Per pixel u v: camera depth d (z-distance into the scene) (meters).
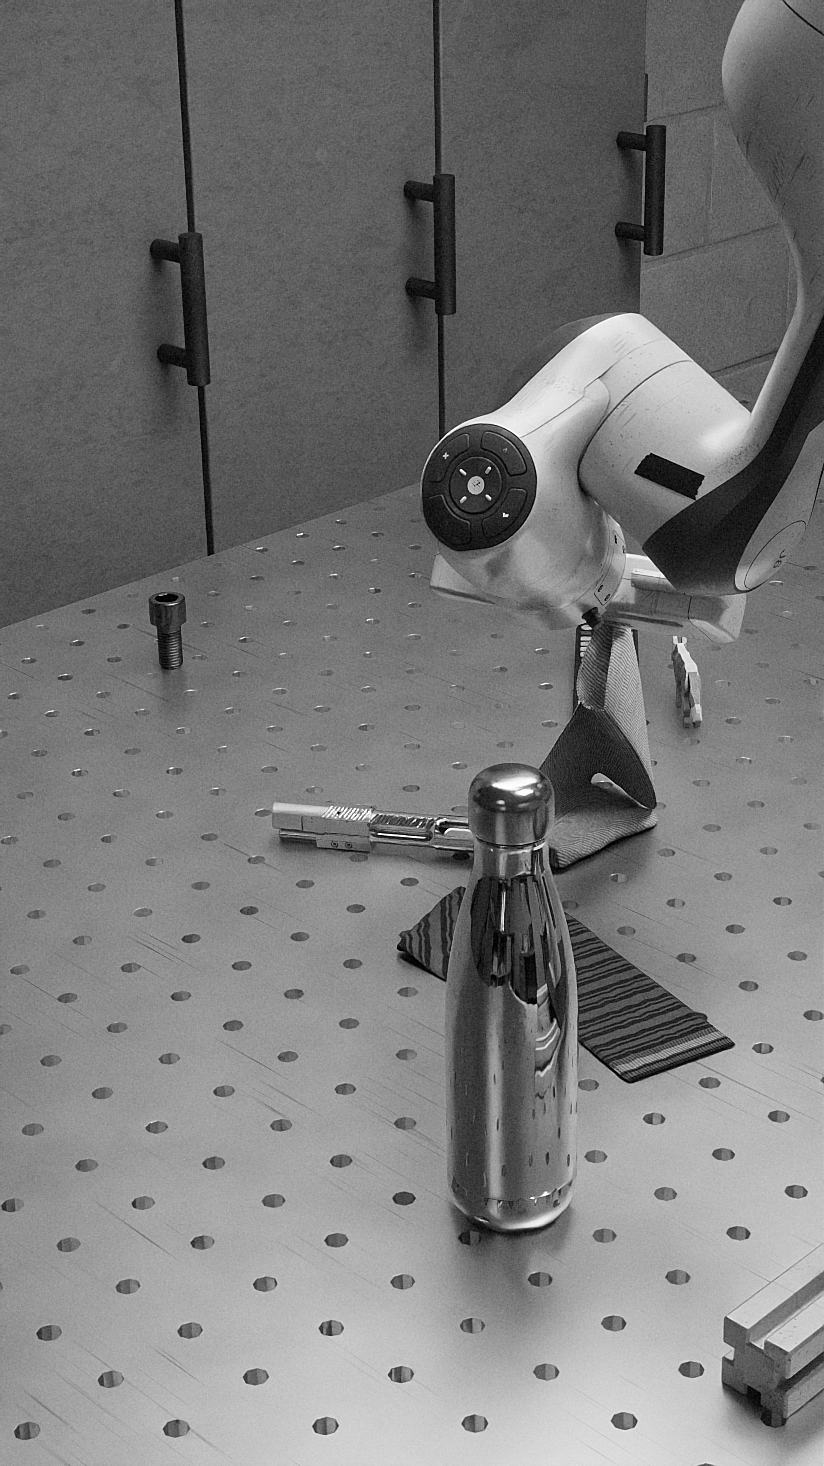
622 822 1.645
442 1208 1.272
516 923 1.173
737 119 1.202
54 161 2.082
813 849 1.634
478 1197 1.238
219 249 2.246
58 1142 1.334
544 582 1.341
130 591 2.094
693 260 3.513
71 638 1.999
